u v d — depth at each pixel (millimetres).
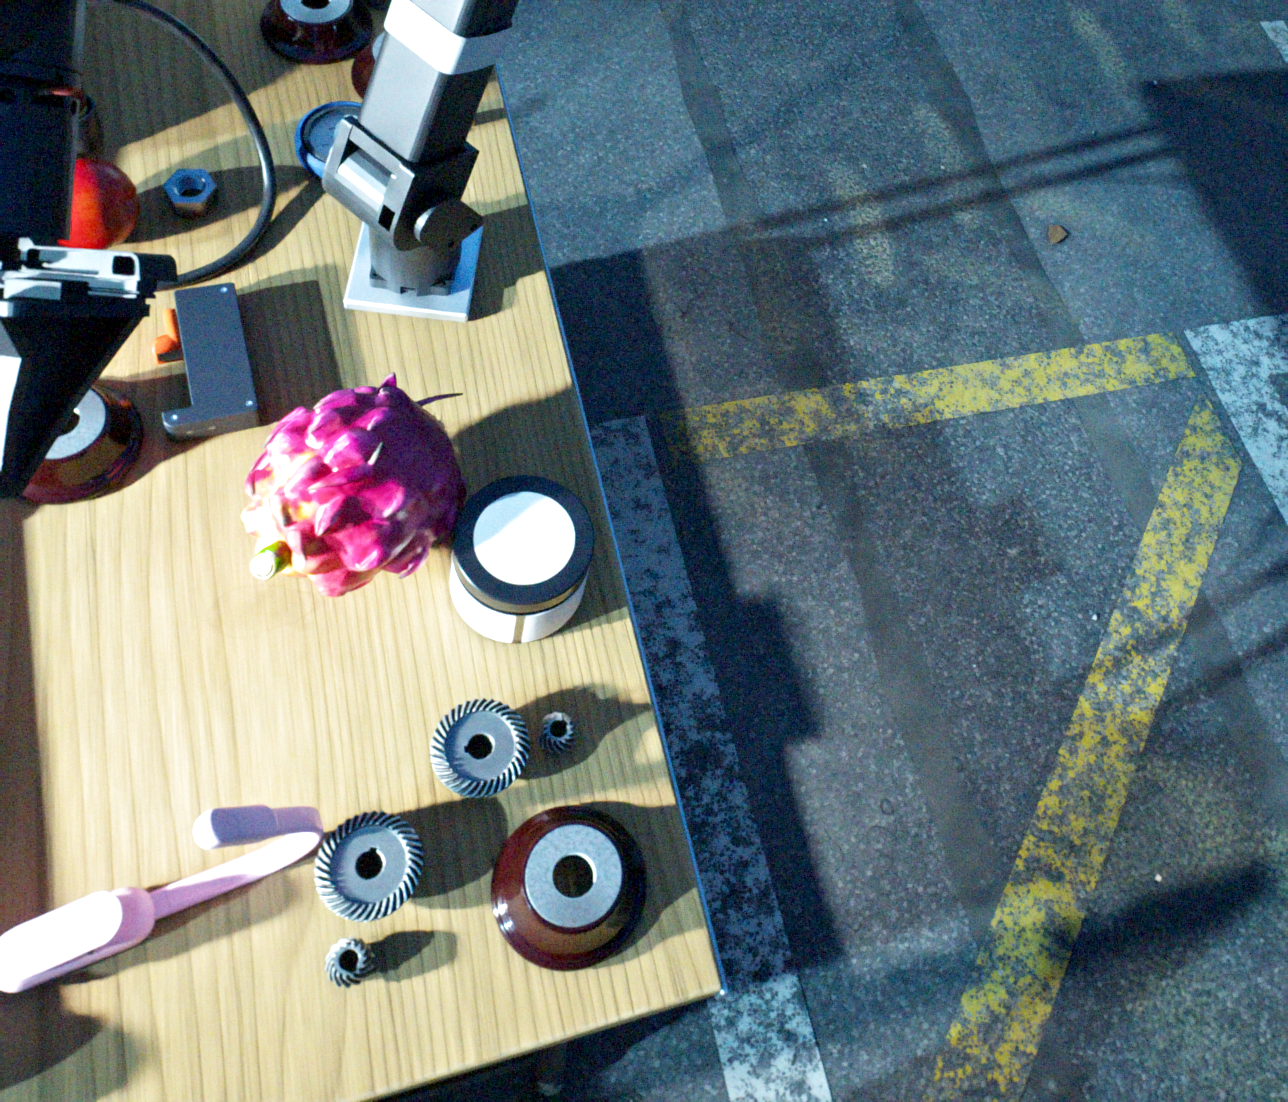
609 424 1763
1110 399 1955
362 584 779
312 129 982
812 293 1957
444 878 723
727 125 2116
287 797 731
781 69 2213
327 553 731
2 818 697
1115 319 2046
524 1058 1127
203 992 671
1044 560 1779
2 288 521
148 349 867
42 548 781
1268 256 2190
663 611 1630
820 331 1921
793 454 1795
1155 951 1516
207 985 673
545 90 2081
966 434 1869
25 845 692
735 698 1587
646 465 1740
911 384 1898
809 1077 1373
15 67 498
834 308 1950
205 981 674
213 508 815
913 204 2098
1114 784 1619
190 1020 663
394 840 711
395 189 800
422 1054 675
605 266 1911
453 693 780
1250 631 1779
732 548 1698
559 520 786
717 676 1598
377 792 741
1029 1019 1447
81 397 520
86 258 495
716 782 1525
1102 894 1541
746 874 1474
